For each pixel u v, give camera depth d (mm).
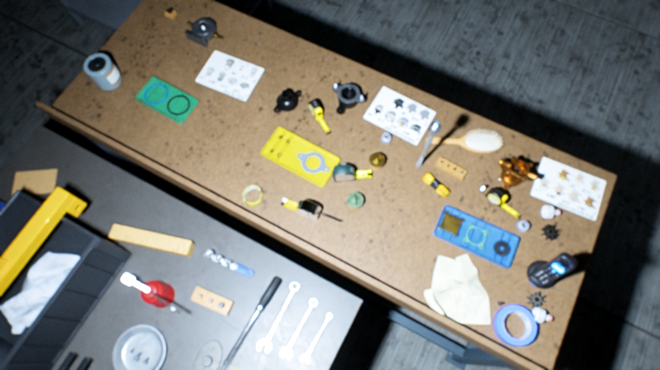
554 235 1406
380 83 1634
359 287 2256
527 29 2809
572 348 2133
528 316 1302
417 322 2189
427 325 2184
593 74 2681
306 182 1499
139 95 1628
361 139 1553
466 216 1441
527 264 1386
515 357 1235
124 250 1365
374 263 1397
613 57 2721
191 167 1528
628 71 2683
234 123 1586
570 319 2180
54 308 1195
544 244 1408
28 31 2881
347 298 1360
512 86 2662
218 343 1310
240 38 1719
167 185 2476
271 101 1615
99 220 1466
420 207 1460
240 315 1348
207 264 1406
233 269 1393
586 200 1457
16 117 2652
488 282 1369
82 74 1674
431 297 1329
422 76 2699
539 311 1303
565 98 2625
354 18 2867
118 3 2706
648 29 2791
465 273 1358
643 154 2487
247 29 1734
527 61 2723
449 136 1551
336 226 1442
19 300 1281
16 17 2924
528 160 1512
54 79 2744
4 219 1266
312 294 1366
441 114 1582
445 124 1568
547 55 2736
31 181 1516
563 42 2768
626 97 2619
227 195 1488
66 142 1572
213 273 1396
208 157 1540
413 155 1527
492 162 1512
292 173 1512
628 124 2556
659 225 2340
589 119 2572
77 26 2888
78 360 1311
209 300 1328
